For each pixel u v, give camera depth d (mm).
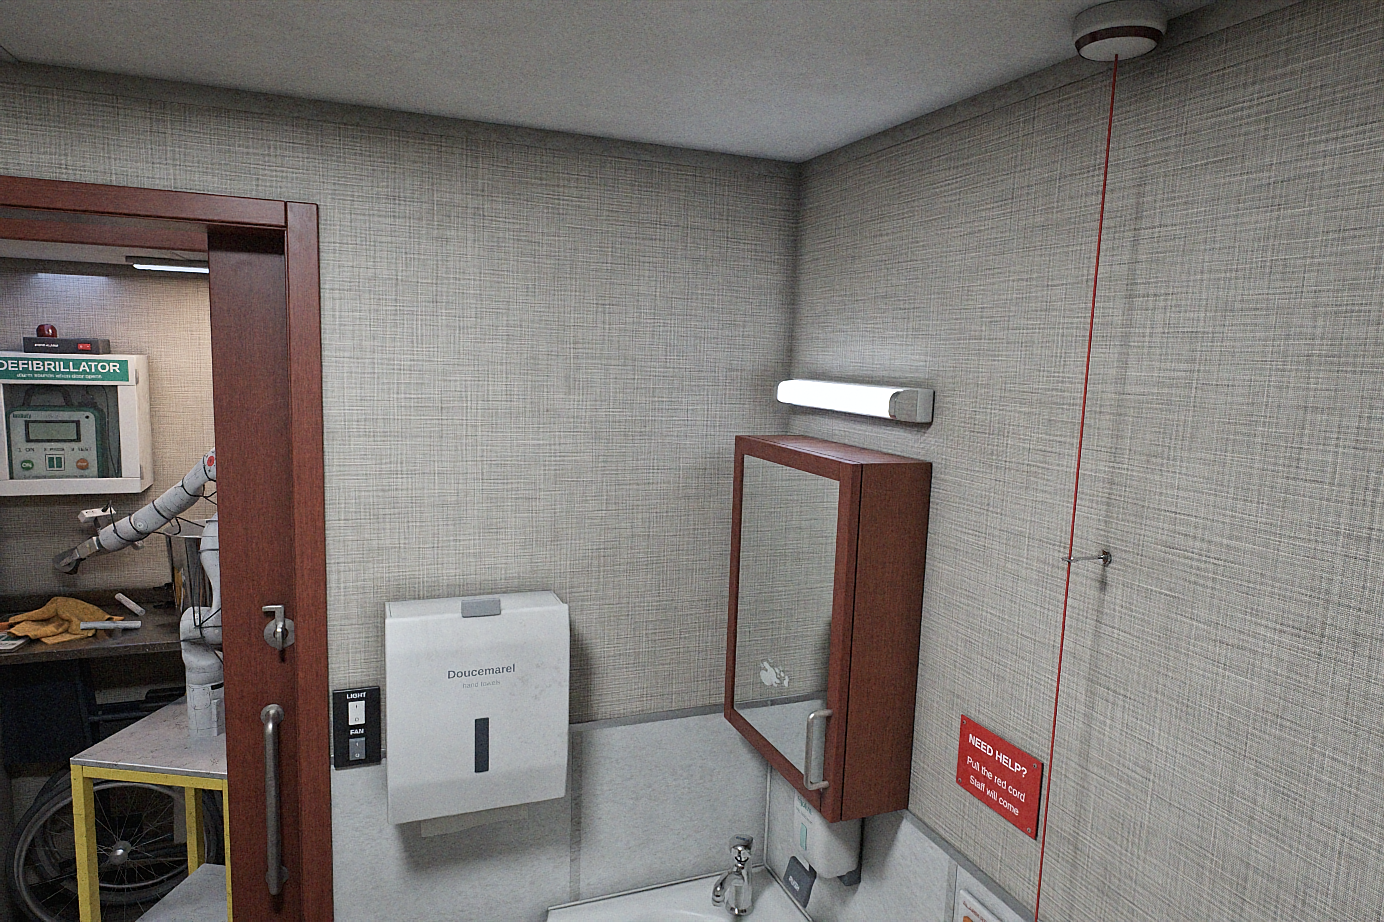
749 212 1569
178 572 2464
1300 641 768
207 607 2241
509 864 1560
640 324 1520
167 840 2755
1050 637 1042
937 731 1246
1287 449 776
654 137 1438
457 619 1354
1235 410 820
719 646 1665
